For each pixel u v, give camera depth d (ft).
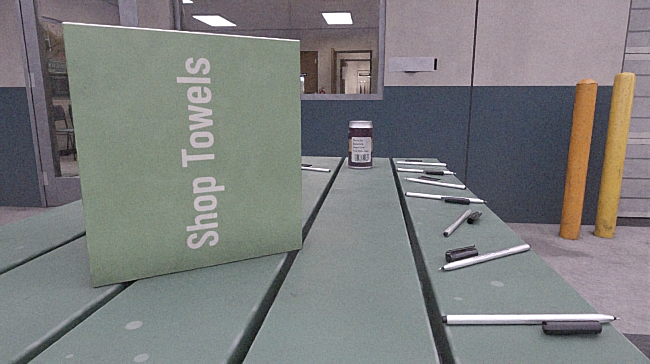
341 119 10.051
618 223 10.010
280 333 1.031
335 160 4.006
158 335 1.021
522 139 9.669
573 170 8.615
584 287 6.579
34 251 1.586
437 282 1.321
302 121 10.167
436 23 9.402
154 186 1.311
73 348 0.967
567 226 8.837
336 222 1.970
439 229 1.865
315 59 34.766
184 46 1.284
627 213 10.403
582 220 9.865
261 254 1.531
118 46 1.199
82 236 1.820
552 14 9.102
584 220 9.860
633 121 9.986
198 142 1.354
